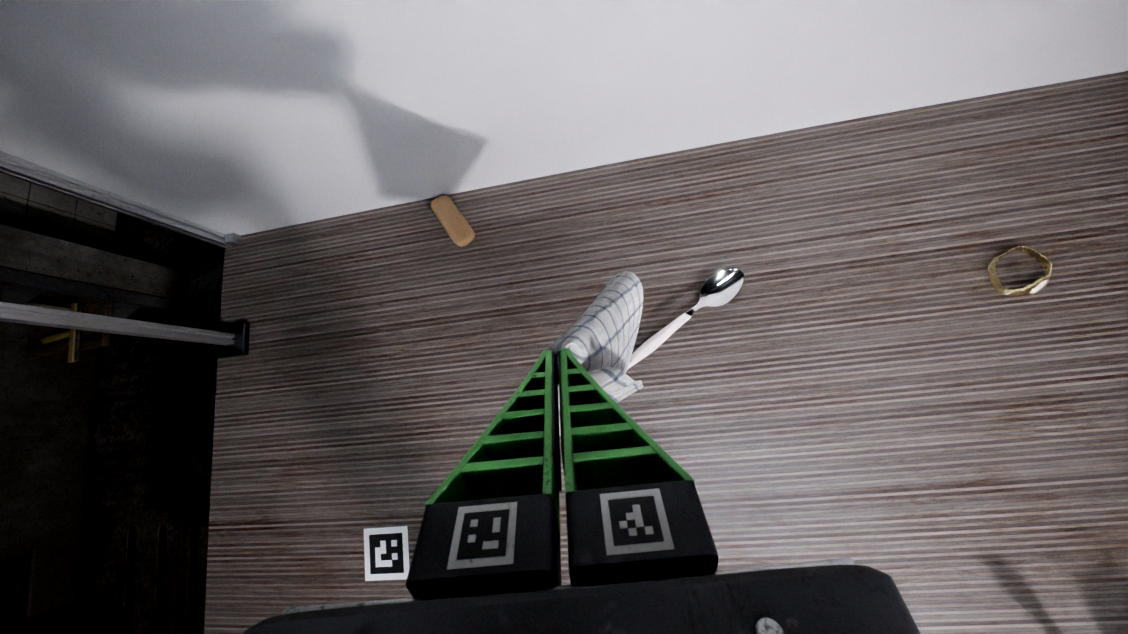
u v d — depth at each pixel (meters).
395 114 0.498
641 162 0.647
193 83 0.421
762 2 0.395
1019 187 0.541
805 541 0.521
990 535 0.485
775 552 0.525
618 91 0.497
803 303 0.568
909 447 0.516
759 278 0.585
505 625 0.092
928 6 0.415
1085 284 0.509
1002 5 0.420
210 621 0.654
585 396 0.166
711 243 0.606
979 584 0.479
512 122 0.535
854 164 0.586
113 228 1.913
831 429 0.536
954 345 0.526
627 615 0.091
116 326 0.555
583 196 0.656
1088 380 0.492
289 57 0.404
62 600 1.684
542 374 0.176
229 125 0.487
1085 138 0.536
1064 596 0.462
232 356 0.726
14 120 0.440
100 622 1.699
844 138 0.595
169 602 1.653
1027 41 0.473
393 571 0.612
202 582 1.640
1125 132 0.528
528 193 0.675
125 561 1.725
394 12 0.369
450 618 0.094
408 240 0.702
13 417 1.629
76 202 1.788
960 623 0.476
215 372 1.797
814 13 0.412
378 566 0.618
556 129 0.558
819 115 0.581
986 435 0.503
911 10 0.418
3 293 1.392
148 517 1.739
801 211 0.589
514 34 0.405
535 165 0.639
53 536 1.689
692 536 0.108
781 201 0.597
